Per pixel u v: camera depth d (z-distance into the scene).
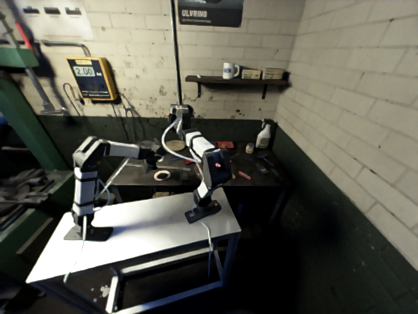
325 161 0.807
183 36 1.072
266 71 1.094
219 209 0.869
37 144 1.366
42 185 1.327
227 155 0.553
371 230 0.581
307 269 0.937
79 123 1.421
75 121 1.409
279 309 1.216
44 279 0.598
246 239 1.486
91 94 1.200
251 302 1.245
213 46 1.108
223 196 0.952
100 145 0.593
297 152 1.054
